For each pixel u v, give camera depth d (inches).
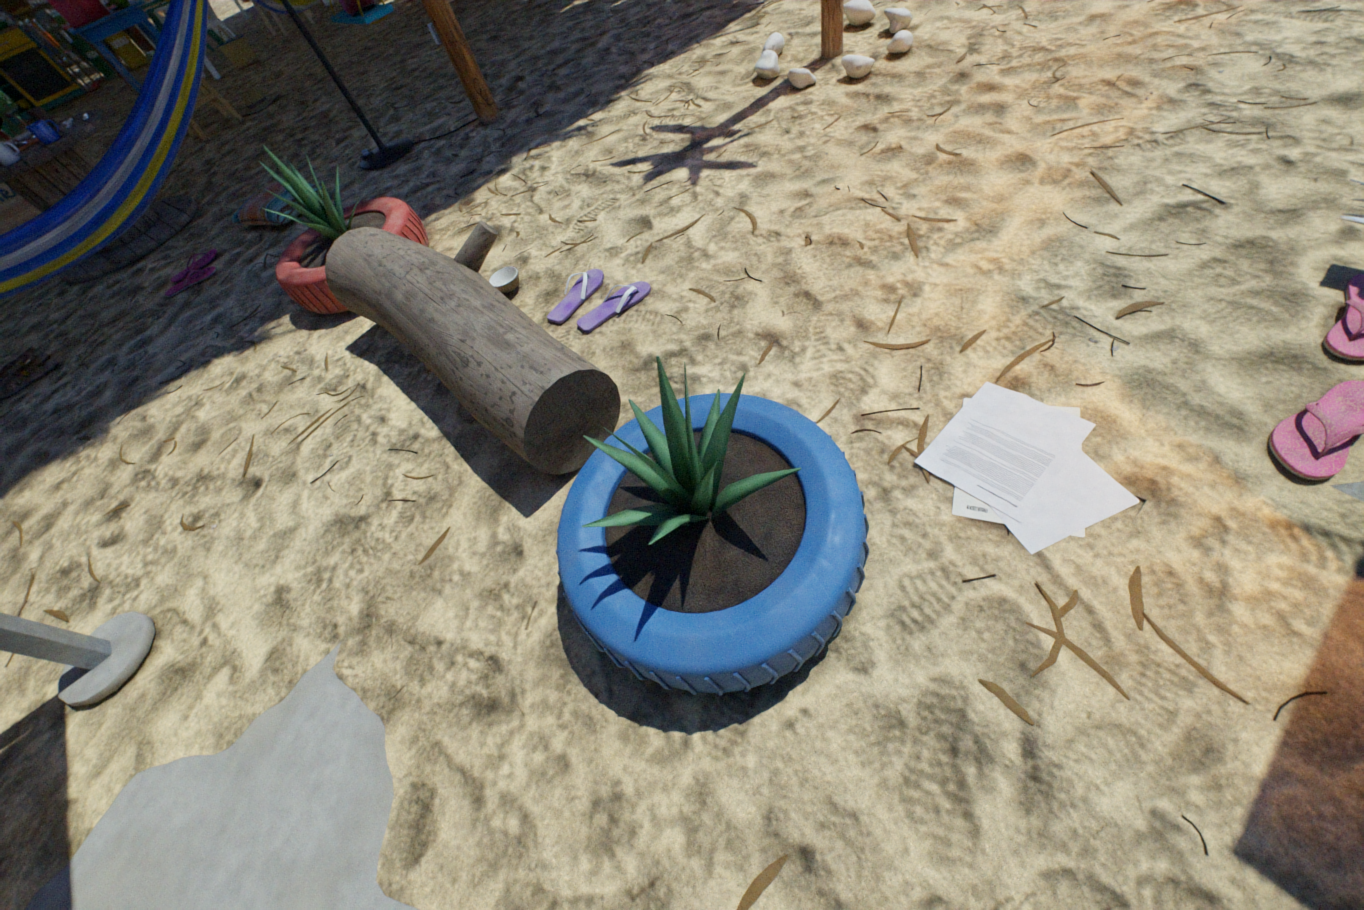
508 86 126.59
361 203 86.23
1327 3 65.47
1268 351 40.67
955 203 60.58
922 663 34.17
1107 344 44.92
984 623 34.64
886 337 51.38
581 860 32.36
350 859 35.61
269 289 92.37
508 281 73.44
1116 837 27.38
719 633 31.47
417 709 40.52
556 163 93.97
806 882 29.41
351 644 45.46
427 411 61.75
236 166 143.63
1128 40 71.73
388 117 135.86
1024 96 70.09
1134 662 31.49
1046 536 36.96
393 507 54.13
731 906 29.55
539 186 90.01
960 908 27.28
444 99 133.64
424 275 56.89
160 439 72.34
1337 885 24.68
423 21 198.63
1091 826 27.84
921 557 38.23
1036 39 77.88
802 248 62.61
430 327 52.89
